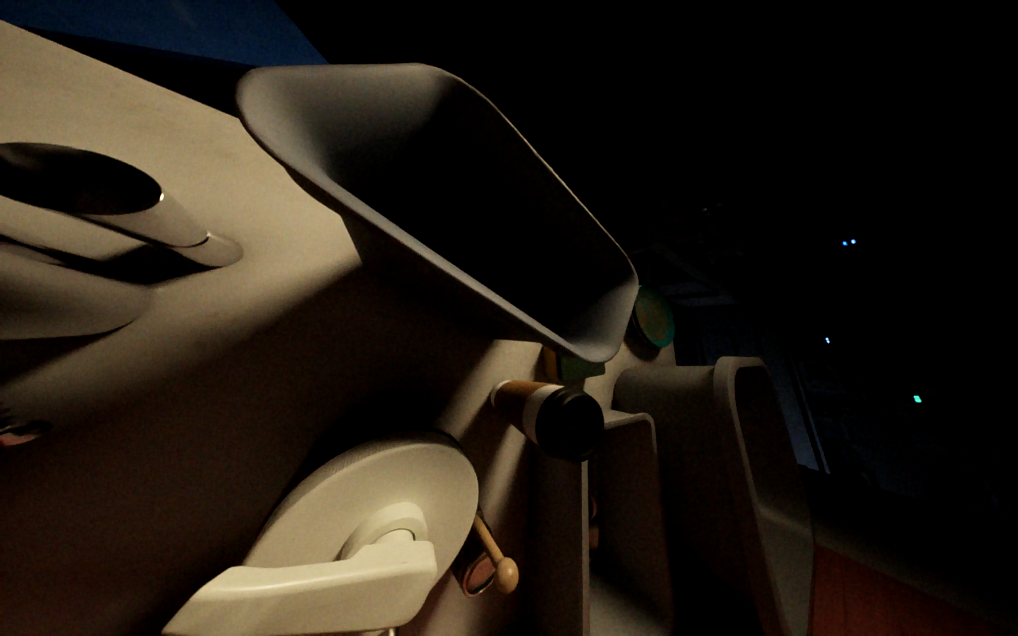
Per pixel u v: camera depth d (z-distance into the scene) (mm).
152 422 113
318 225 173
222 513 120
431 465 101
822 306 2631
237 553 119
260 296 146
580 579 153
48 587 92
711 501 219
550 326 182
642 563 221
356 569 64
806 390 2464
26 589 89
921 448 1940
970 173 2093
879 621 223
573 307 184
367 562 67
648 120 2292
